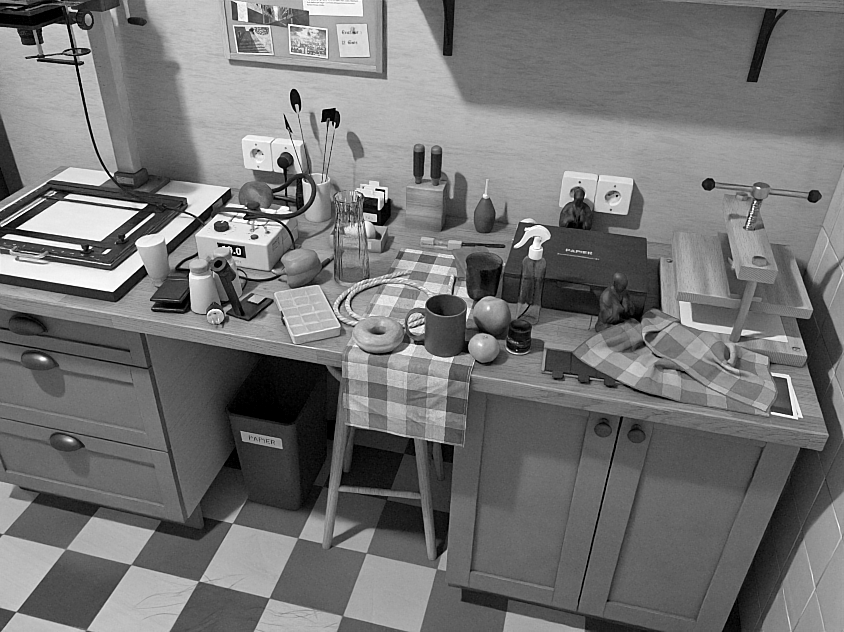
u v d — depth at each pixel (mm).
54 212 1841
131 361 1700
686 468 1484
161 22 1873
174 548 2052
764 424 1305
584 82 1700
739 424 1316
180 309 1550
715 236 1647
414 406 1472
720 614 1678
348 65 1798
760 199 1442
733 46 1584
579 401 1375
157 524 2120
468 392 1504
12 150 2210
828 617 1364
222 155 2042
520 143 1816
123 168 1957
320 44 1789
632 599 1735
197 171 2090
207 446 2059
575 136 1773
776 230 1778
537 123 1779
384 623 1874
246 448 2053
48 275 1619
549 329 1535
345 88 1849
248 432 2010
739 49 1585
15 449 2016
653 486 1531
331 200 2035
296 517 2152
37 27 1501
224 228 1707
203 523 2110
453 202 1947
